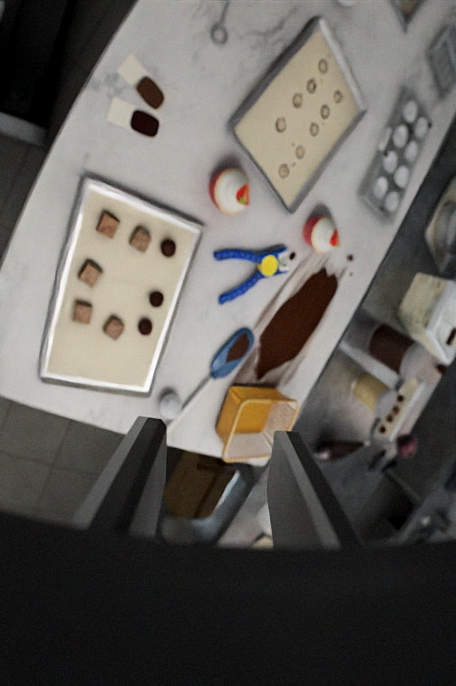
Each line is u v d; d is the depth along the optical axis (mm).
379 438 1205
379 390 919
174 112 464
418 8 584
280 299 711
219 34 445
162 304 573
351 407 1031
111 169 452
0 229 1077
